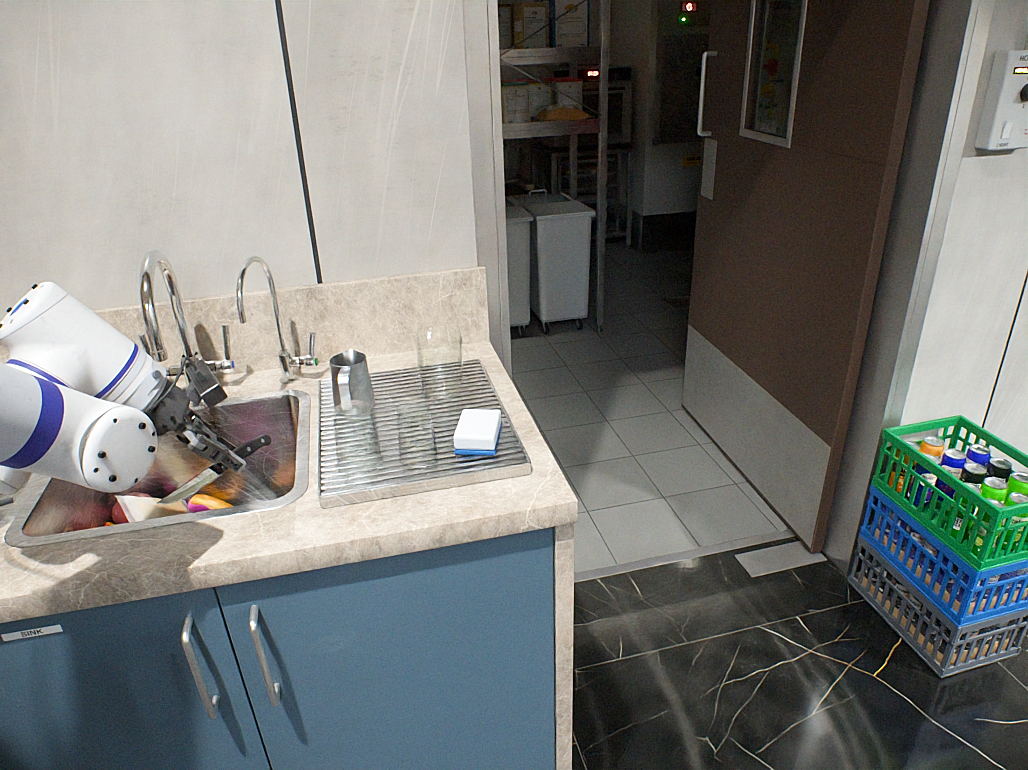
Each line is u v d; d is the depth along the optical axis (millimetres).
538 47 3425
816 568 2257
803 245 2142
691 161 5202
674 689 1863
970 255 1806
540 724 1243
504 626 1117
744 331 2571
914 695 1808
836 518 2232
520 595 1096
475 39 1293
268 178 1322
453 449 1119
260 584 972
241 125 1271
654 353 3787
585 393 3401
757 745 1702
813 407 2196
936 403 2006
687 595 2174
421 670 1115
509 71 5341
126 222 1293
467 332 1533
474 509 1012
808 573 2238
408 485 1039
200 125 1254
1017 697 1784
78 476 754
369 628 1052
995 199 1749
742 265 2525
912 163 1728
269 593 982
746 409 2624
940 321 1877
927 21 1616
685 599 2159
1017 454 1817
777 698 1822
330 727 1123
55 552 949
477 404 1251
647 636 2032
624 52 5187
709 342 2862
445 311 1500
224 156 1286
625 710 1810
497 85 1338
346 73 1277
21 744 992
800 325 2212
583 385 3478
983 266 1832
